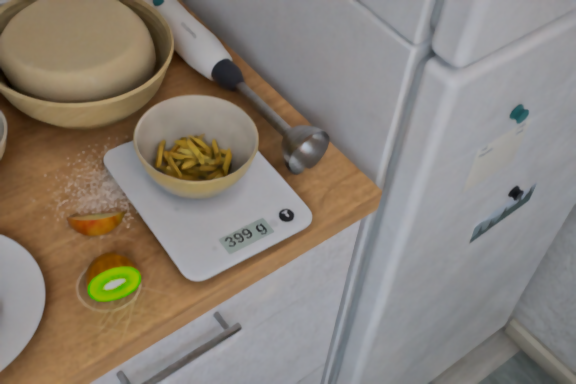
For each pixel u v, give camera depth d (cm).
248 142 88.3
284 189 89.9
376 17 88.2
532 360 184.6
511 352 185.4
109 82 89.0
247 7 109.3
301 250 89.7
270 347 109.2
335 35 95.3
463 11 76.7
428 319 137.9
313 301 108.3
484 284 146.8
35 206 87.5
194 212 86.5
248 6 108.9
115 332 78.0
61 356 75.9
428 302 130.7
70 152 93.3
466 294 143.2
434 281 125.0
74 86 87.8
